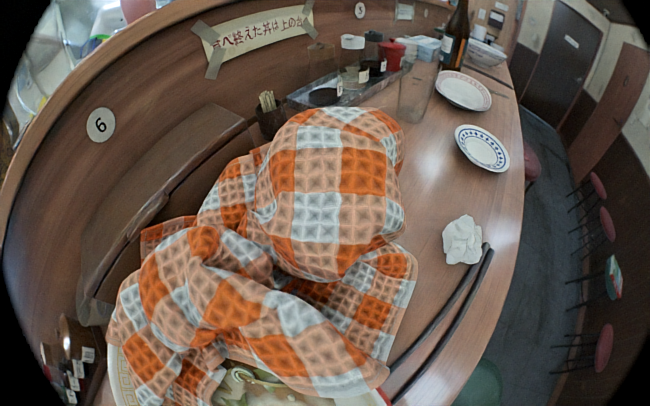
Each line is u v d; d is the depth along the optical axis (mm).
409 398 97
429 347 124
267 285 118
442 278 160
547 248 865
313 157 112
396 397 98
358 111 144
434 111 314
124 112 123
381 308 147
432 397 94
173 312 65
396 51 359
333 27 306
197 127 174
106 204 120
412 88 365
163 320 61
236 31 183
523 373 438
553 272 754
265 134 264
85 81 55
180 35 131
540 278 762
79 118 69
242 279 82
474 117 311
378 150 112
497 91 409
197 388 66
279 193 115
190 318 74
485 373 240
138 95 130
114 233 101
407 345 128
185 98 187
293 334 67
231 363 92
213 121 176
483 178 225
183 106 191
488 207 199
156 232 131
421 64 469
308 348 65
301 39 275
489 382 221
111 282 93
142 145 164
